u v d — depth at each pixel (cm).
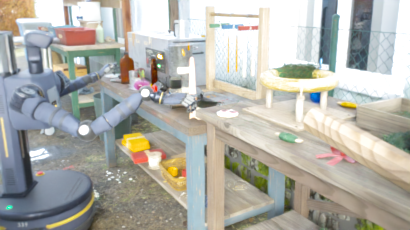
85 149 345.8
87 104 395.2
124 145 297.0
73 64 378.5
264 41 186.2
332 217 215.9
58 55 559.1
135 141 286.7
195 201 186.8
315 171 108.6
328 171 104.5
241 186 230.8
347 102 164.9
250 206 208.7
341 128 21.1
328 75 149.3
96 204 252.4
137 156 267.8
